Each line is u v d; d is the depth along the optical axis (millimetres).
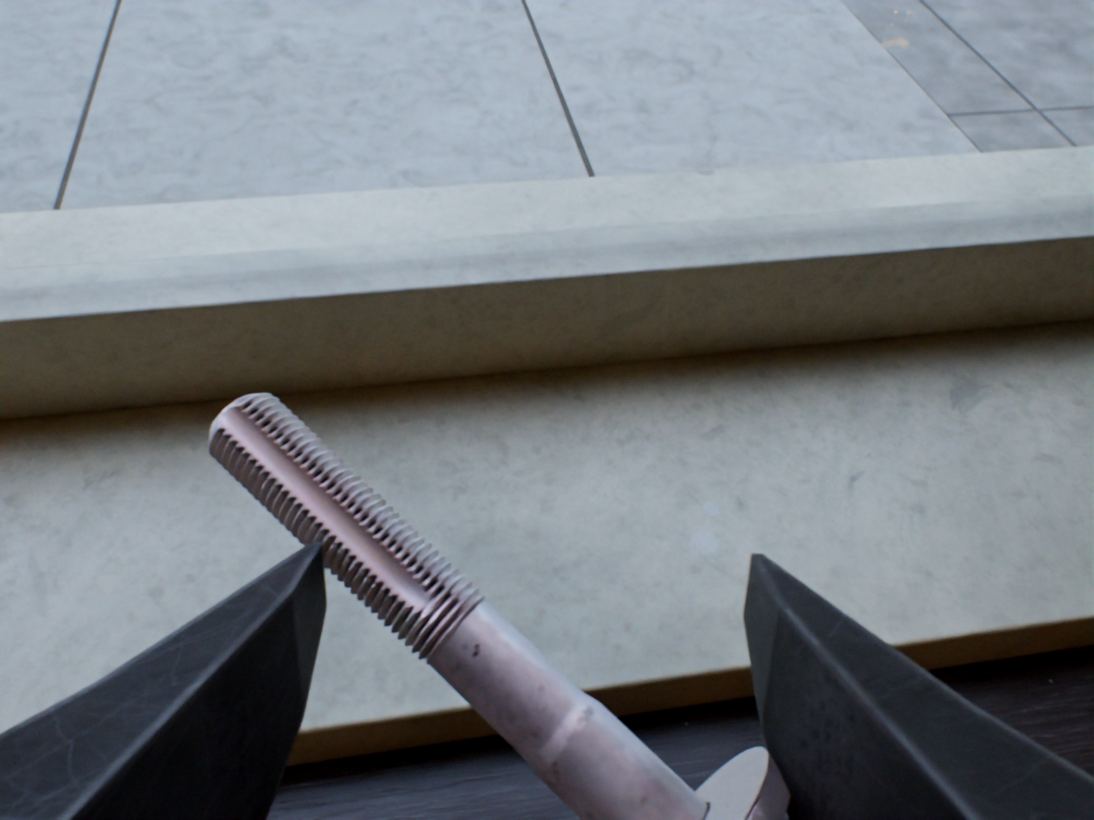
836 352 459
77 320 375
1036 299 466
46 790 73
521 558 368
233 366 406
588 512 385
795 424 425
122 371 398
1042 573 374
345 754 333
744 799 107
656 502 390
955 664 369
